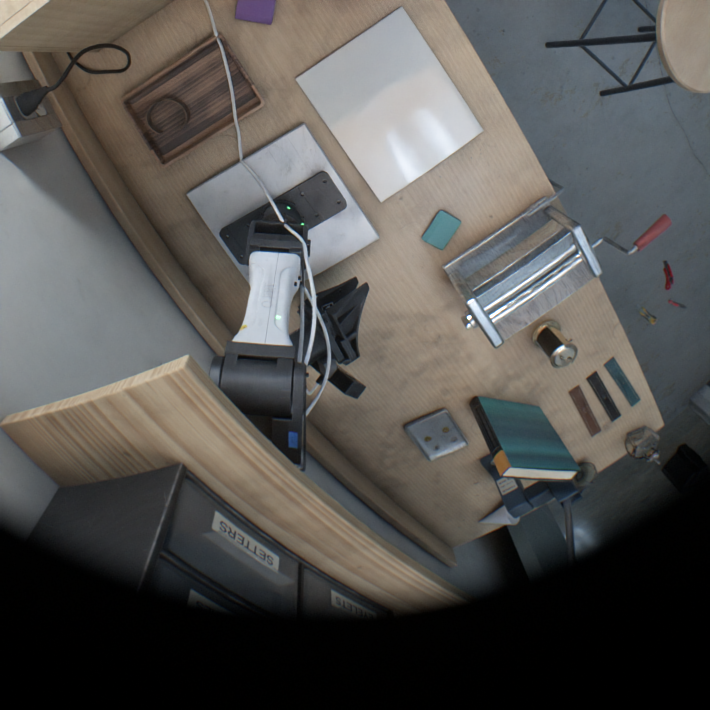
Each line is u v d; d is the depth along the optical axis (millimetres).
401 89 843
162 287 763
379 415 810
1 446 277
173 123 841
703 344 1671
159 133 818
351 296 715
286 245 677
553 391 812
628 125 1739
